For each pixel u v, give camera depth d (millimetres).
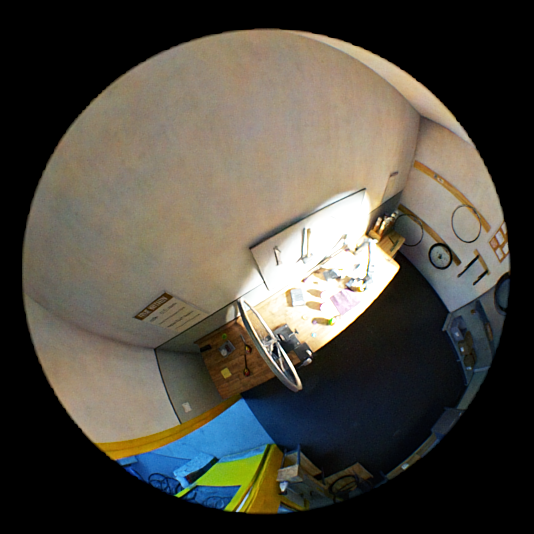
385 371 1226
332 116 315
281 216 644
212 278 702
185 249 499
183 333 944
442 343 942
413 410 591
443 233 952
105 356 387
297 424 1149
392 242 1421
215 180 377
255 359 1041
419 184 992
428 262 1437
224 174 376
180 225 421
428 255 1341
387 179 880
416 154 722
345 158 528
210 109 192
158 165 245
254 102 217
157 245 414
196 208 412
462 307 736
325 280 1278
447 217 775
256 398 1475
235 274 780
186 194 359
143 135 153
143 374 596
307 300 1220
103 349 401
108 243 277
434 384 634
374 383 1193
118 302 430
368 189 845
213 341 1187
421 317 1384
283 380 435
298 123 320
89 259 242
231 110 218
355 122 352
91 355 284
